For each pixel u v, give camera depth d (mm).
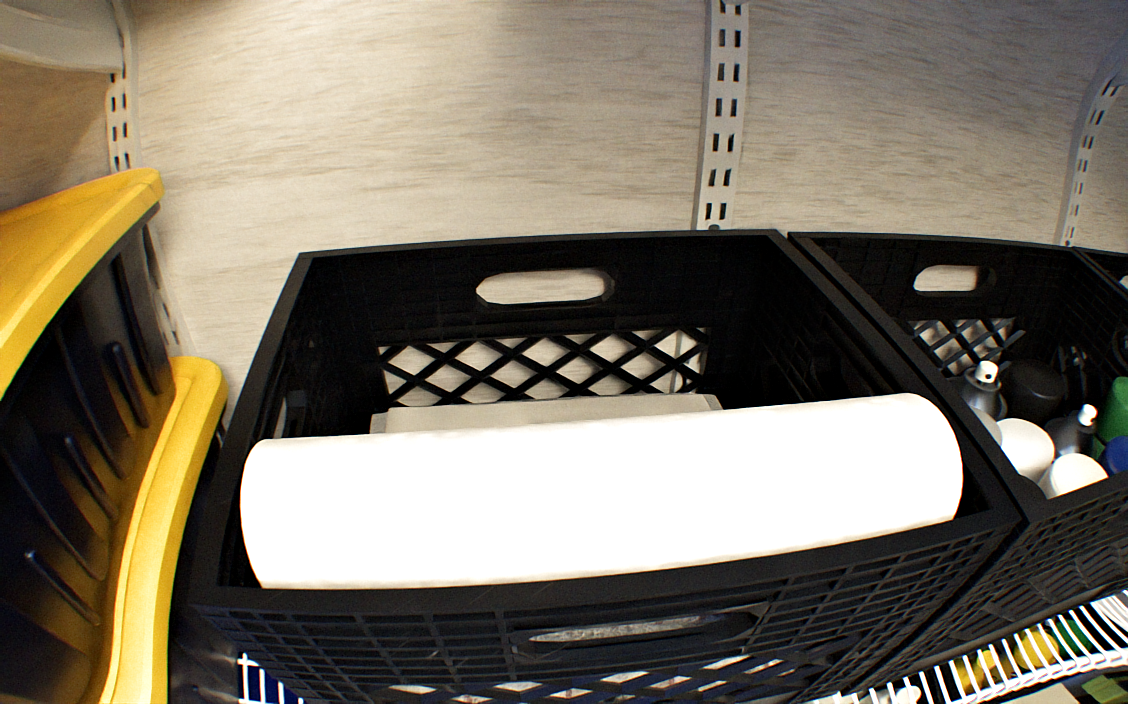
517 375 596
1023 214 522
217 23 338
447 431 284
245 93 390
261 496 243
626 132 451
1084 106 424
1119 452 342
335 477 251
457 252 480
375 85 405
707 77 417
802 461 261
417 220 483
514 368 590
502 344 544
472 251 481
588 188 480
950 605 300
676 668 305
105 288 329
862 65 417
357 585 244
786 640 296
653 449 264
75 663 210
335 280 483
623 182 479
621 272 503
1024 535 250
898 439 268
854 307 402
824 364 443
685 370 582
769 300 505
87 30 278
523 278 528
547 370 566
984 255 520
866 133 462
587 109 436
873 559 238
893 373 345
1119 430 401
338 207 467
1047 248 514
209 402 447
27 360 218
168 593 314
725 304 539
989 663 633
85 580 256
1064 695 793
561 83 420
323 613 220
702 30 397
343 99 408
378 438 275
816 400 443
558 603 226
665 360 570
